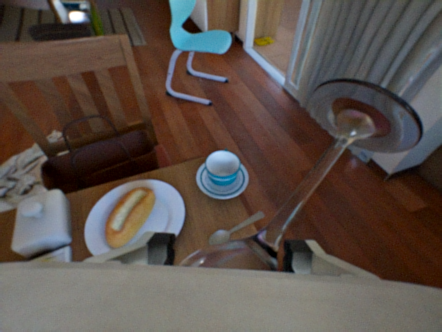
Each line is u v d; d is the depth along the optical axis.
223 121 1.954
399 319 0.058
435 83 1.184
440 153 1.471
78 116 1.946
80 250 0.463
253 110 2.065
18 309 0.057
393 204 1.450
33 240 0.430
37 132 0.862
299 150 1.742
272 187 1.510
